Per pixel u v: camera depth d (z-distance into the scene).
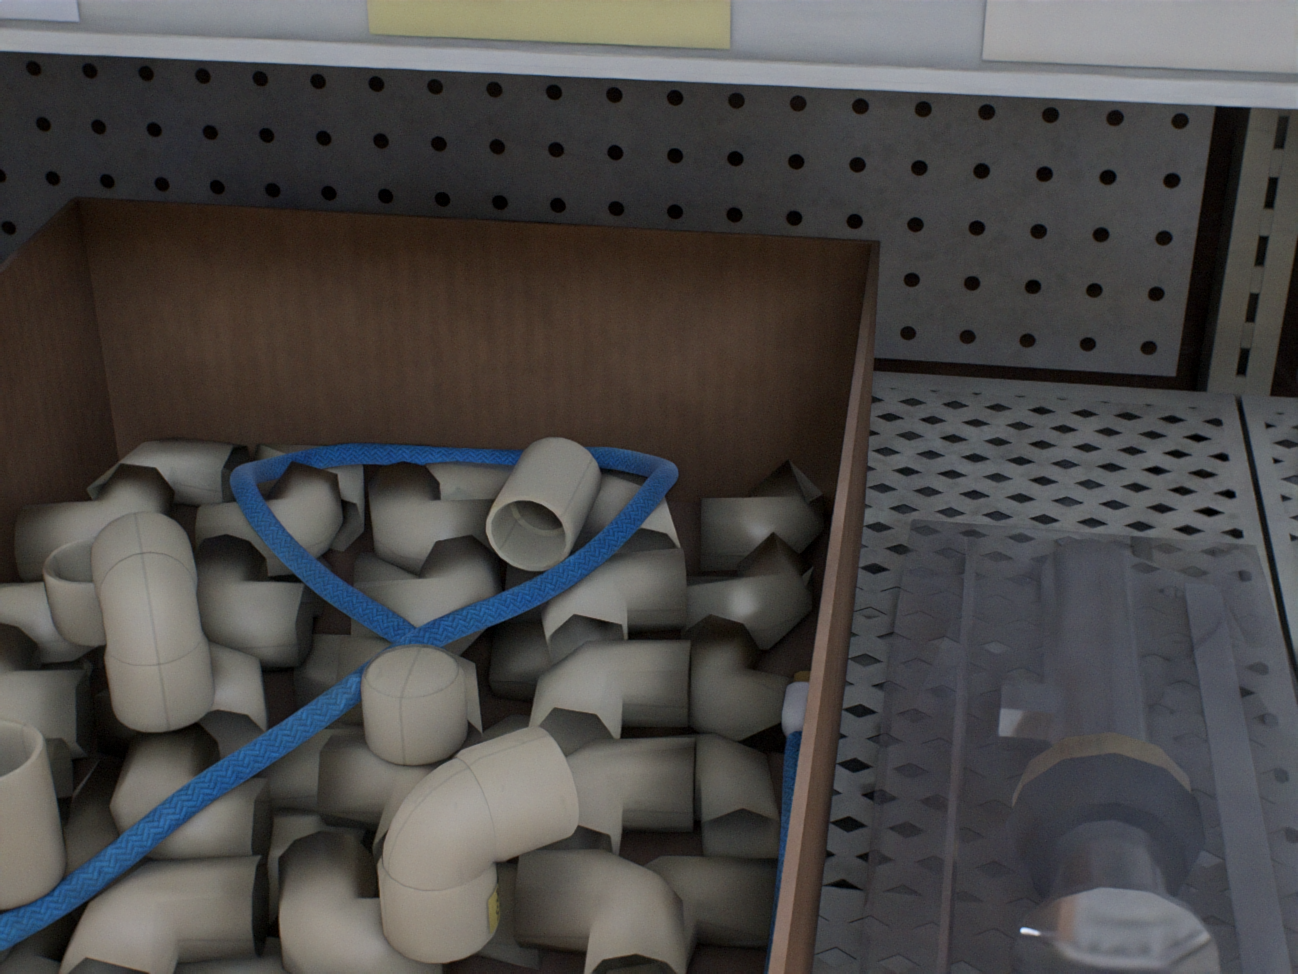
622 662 0.589
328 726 0.614
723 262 0.719
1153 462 0.800
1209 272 0.853
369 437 0.779
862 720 0.661
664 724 0.596
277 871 0.557
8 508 0.707
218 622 0.618
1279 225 0.806
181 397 0.783
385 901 0.476
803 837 0.436
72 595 0.583
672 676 0.587
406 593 0.622
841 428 0.745
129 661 0.548
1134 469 0.796
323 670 0.639
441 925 0.471
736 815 0.602
